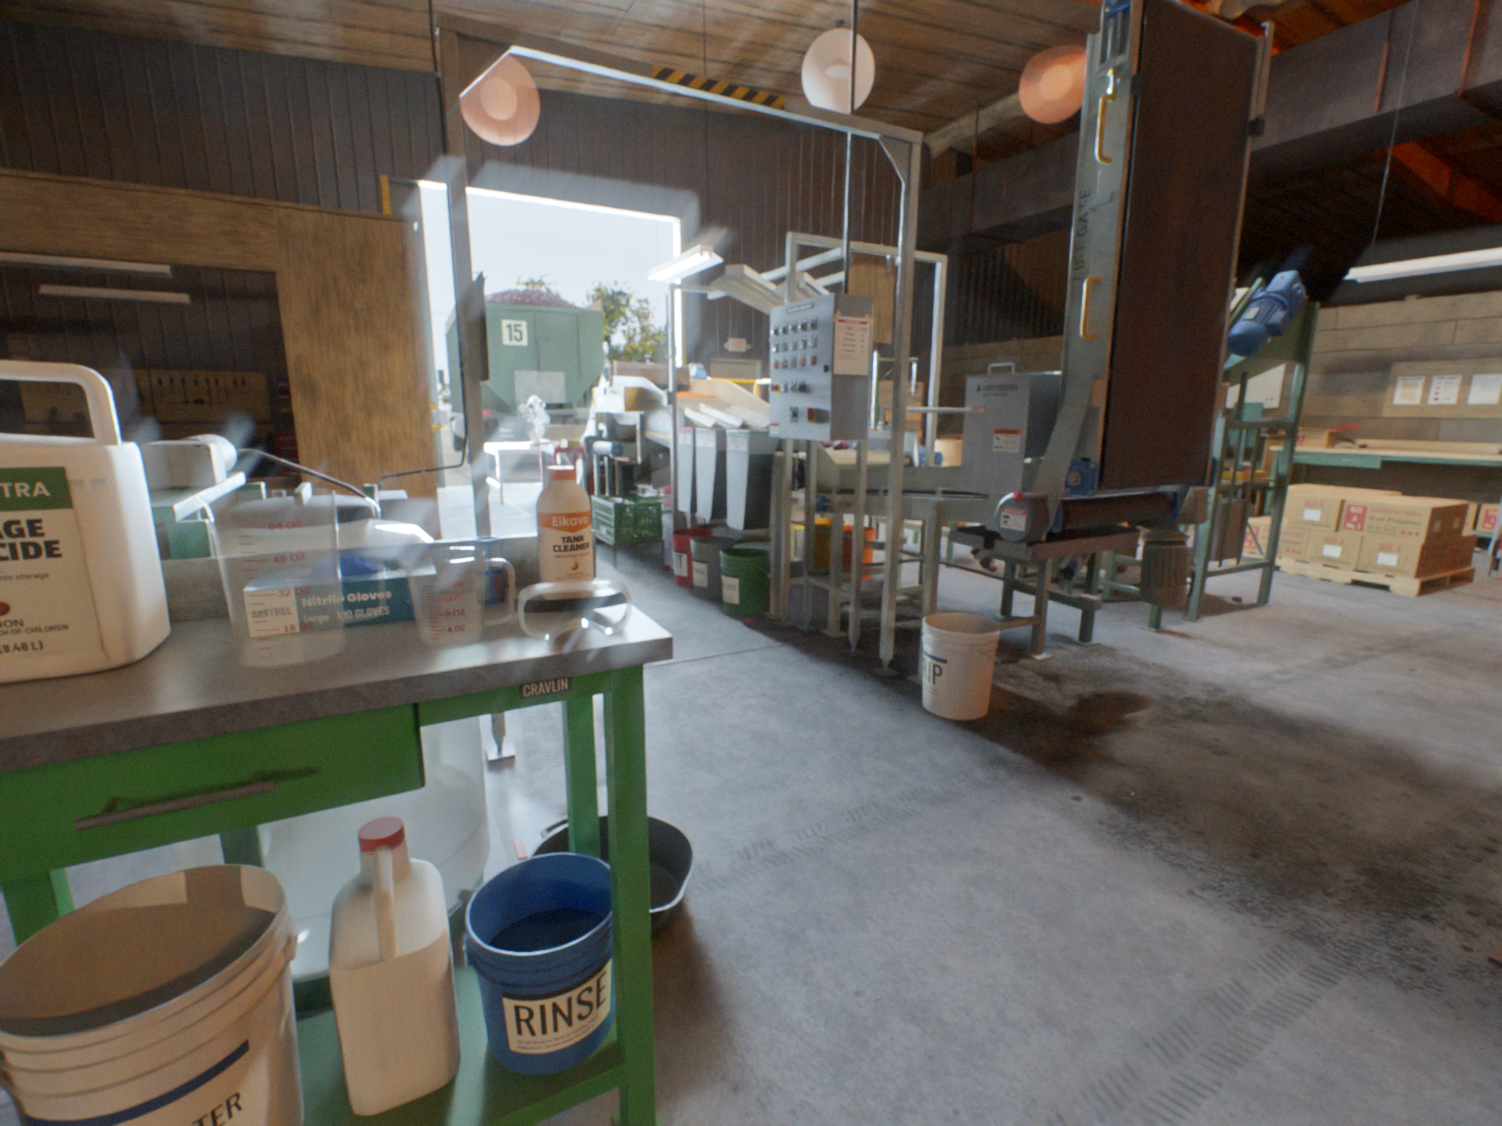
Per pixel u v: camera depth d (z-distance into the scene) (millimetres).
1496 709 2932
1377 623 4146
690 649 3598
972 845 1979
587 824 1329
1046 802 2201
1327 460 7458
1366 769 2422
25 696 745
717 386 6564
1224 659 3513
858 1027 1388
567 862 1270
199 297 8579
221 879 1034
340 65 8792
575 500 1109
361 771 847
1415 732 2713
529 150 9995
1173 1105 1234
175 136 8191
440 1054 1058
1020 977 1515
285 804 814
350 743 835
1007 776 2361
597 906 1263
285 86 8567
